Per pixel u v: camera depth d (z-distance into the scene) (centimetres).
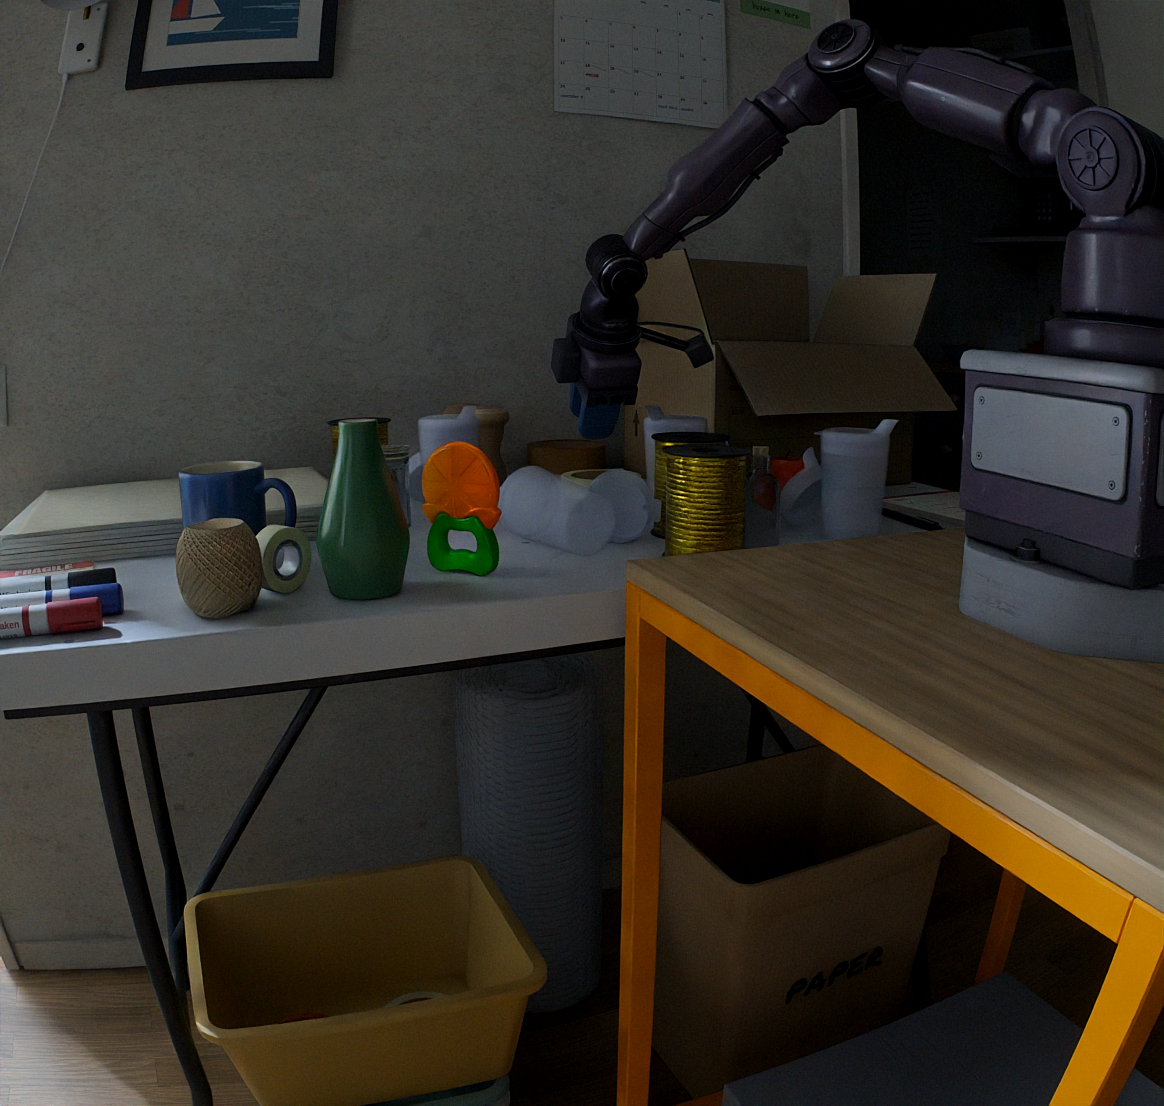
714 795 119.3
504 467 122.3
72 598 67.3
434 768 143.6
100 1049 105.9
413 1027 82.5
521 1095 109.1
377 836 142.0
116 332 112.6
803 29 142.9
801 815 126.1
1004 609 56.2
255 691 73.4
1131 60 165.3
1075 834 32.6
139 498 100.9
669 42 133.5
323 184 119.6
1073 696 45.3
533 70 127.3
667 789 116.2
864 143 369.3
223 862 99.2
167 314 115.0
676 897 106.3
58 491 107.5
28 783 117.9
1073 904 32.6
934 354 350.4
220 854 99.0
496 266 131.7
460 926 107.5
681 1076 110.4
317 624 68.7
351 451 72.3
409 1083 85.4
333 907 101.9
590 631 77.8
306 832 137.2
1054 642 52.1
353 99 118.4
